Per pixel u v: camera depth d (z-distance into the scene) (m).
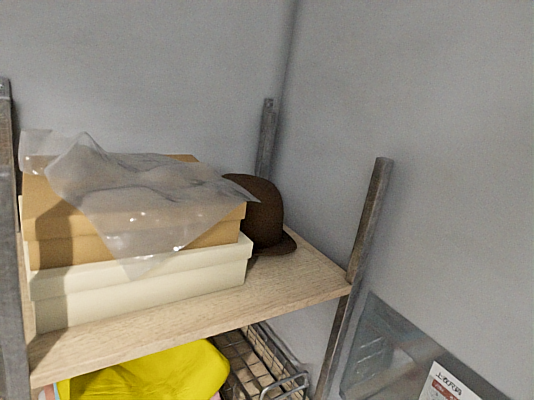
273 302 0.603
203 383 0.635
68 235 0.452
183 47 0.744
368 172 0.701
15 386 0.399
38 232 0.433
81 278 0.465
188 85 0.777
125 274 0.498
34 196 0.478
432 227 0.598
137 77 0.717
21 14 0.586
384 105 0.661
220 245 0.583
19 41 0.597
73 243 0.462
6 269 0.353
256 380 0.873
